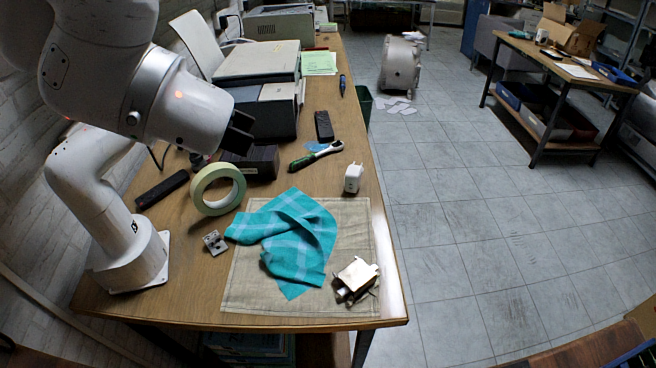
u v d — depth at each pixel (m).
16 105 0.319
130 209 0.595
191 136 0.193
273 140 0.786
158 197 0.610
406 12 4.342
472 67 3.222
